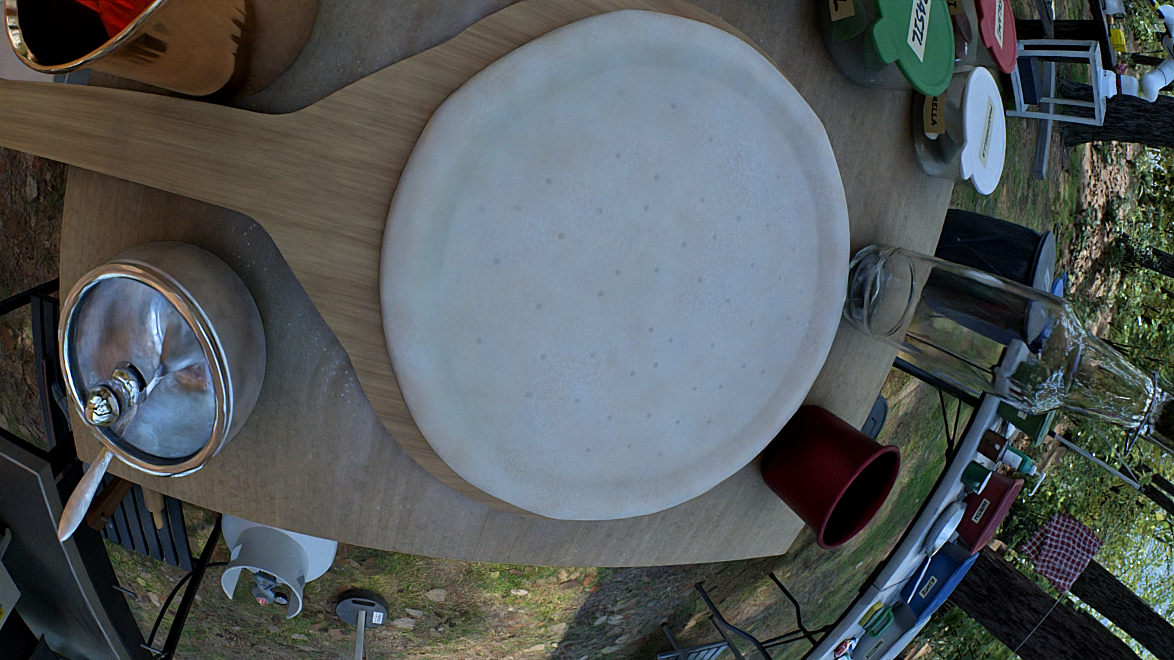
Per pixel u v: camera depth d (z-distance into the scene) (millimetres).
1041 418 714
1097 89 838
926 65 166
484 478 200
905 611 1203
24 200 497
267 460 190
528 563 269
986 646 3000
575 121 168
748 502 321
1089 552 855
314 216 152
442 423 182
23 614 227
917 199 273
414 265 158
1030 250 813
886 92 229
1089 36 876
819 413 285
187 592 726
